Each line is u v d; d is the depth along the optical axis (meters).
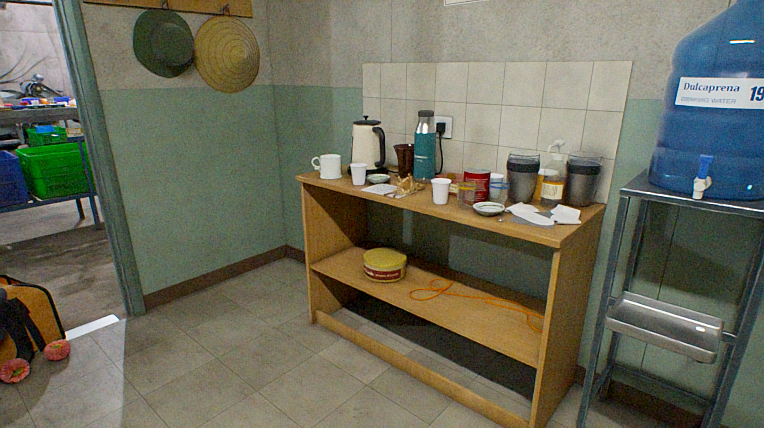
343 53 2.040
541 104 1.489
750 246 1.216
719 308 1.304
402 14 1.771
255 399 1.604
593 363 1.254
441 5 1.647
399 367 1.759
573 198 1.394
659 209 1.341
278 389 1.654
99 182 1.933
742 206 0.939
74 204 3.897
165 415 1.531
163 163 2.096
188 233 2.272
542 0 1.408
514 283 1.750
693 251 1.310
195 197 2.257
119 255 2.024
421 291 1.735
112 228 1.985
